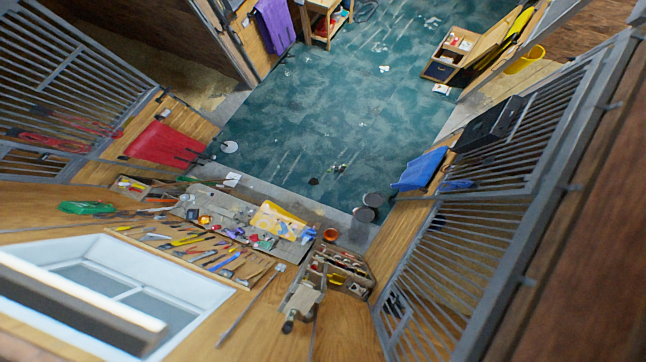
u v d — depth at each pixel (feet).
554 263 2.592
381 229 10.012
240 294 4.399
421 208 7.230
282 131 11.172
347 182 10.733
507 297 2.677
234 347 3.072
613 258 2.130
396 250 6.951
